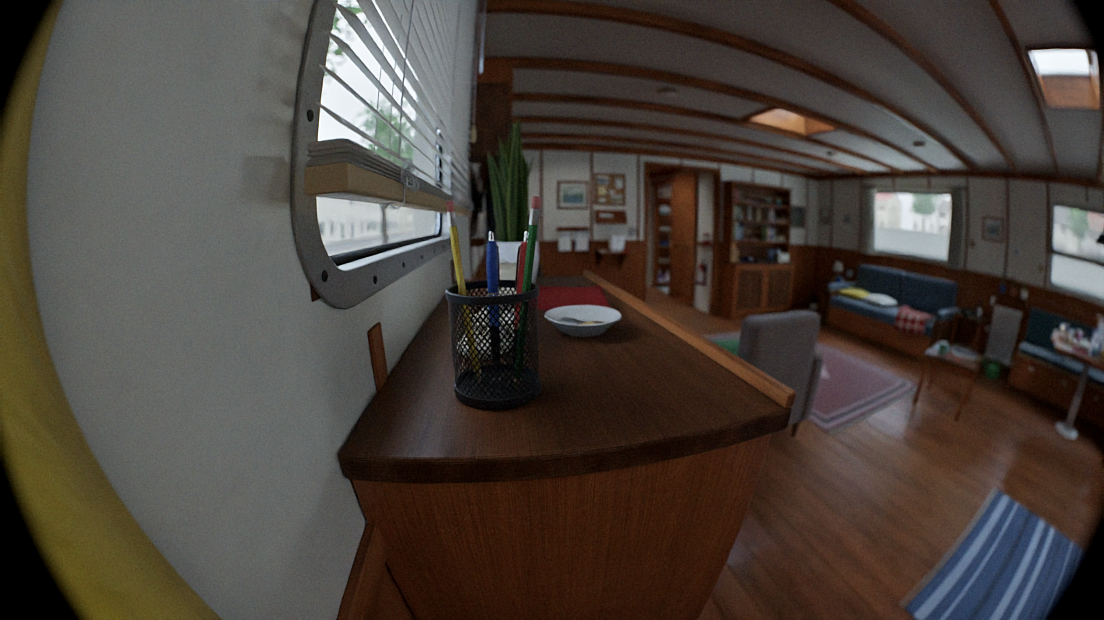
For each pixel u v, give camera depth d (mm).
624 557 277
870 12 786
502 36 1510
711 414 273
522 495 243
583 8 1212
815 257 5169
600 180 4329
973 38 518
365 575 180
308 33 151
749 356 1643
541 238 4343
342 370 242
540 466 231
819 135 2747
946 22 560
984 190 2001
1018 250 1589
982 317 2136
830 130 2487
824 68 1436
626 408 293
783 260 4645
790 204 4633
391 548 235
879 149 2673
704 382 335
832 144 2917
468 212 846
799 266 5128
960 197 2365
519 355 310
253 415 125
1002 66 509
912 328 2666
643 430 258
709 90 2019
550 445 241
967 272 2386
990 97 805
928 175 2821
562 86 2269
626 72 1883
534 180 4207
